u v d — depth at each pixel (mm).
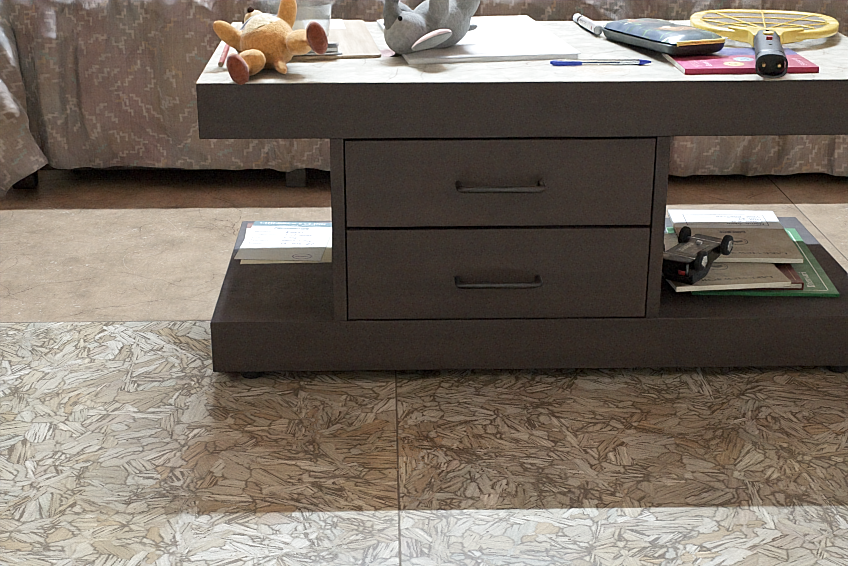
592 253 1848
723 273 1981
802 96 1780
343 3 2672
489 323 1880
